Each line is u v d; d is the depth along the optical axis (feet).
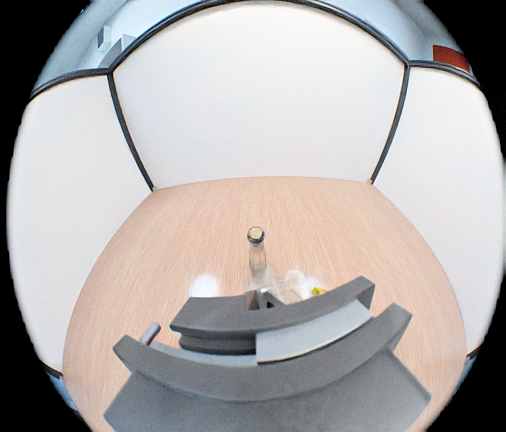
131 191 1.454
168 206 1.501
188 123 1.318
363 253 0.809
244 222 1.187
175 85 0.913
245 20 0.463
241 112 1.299
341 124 1.290
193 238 1.050
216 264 0.857
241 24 0.500
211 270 0.819
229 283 0.750
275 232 1.074
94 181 0.687
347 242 0.920
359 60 0.573
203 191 1.728
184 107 1.151
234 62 0.846
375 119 1.075
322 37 0.522
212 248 0.967
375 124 1.129
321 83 0.959
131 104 0.851
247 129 1.465
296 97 1.139
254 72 0.946
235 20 0.453
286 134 1.505
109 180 0.962
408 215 1.028
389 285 0.542
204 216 1.284
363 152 1.518
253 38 0.640
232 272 0.811
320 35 0.509
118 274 0.667
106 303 0.425
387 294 0.503
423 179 0.674
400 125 0.866
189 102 1.119
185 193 1.742
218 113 1.284
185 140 1.486
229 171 1.925
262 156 1.754
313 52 0.695
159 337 0.427
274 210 1.304
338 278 0.703
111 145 0.877
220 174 1.956
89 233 0.626
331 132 1.404
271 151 1.695
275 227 1.119
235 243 1.002
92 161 0.596
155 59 0.561
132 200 1.489
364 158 1.591
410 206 0.980
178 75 0.831
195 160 1.739
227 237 1.053
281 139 1.560
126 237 1.044
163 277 0.742
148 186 1.886
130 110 0.906
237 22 0.476
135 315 0.473
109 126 0.734
